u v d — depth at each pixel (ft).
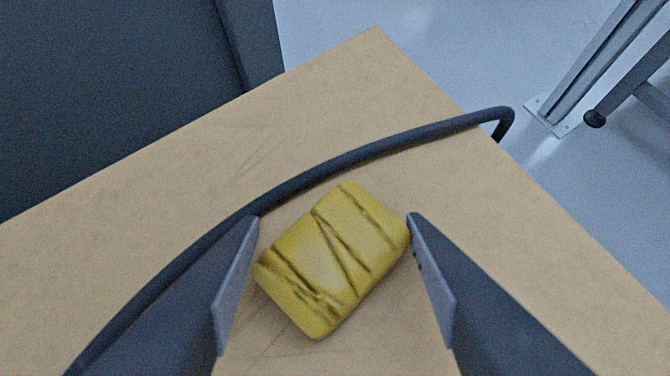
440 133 0.624
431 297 0.412
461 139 0.640
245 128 0.643
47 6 0.781
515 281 0.545
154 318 0.318
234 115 0.654
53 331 0.511
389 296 0.534
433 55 3.973
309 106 0.663
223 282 0.377
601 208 3.298
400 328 0.517
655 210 3.296
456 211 0.587
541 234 0.574
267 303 0.528
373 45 0.722
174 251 0.557
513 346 0.283
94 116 1.036
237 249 0.440
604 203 3.317
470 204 0.592
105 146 1.134
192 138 0.634
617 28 2.737
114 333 0.490
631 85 3.148
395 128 0.647
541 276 0.548
